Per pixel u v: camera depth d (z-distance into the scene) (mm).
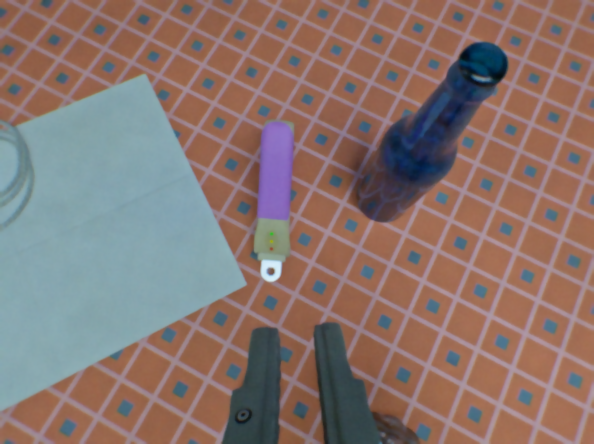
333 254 402
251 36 462
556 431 366
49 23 461
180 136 431
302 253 402
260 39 462
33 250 398
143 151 425
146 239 402
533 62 459
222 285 392
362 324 386
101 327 381
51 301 386
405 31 467
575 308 393
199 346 378
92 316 383
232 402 112
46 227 404
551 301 394
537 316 390
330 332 142
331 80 450
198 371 373
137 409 364
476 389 373
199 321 384
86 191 413
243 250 401
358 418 103
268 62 455
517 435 364
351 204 415
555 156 432
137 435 359
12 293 387
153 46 457
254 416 106
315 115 439
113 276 393
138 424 361
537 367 379
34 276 392
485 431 365
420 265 400
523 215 415
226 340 380
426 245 406
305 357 377
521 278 399
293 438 360
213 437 360
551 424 367
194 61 453
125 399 366
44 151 423
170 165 422
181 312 385
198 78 448
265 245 372
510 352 382
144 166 421
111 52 454
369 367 376
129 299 388
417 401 370
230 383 371
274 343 138
